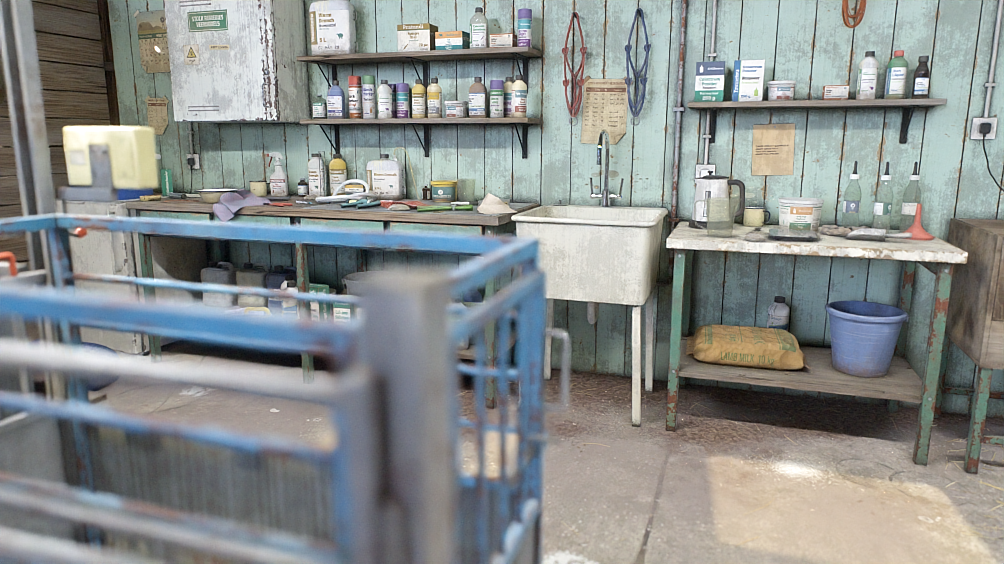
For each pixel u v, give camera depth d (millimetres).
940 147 2820
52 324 1680
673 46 3083
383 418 565
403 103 3461
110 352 3312
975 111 2759
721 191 2903
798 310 3115
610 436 2772
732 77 3028
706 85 2960
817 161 2979
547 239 2812
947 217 2858
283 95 3517
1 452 1593
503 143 3424
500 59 3352
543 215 3235
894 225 2927
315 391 559
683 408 3064
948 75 2766
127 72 4103
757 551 2003
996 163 2768
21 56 1550
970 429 2463
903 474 2465
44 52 3820
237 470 1564
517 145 3403
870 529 2117
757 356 2773
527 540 1241
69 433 1726
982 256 2434
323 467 1482
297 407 3065
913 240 2614
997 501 2277
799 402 3131
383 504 567
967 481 2416
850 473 2472
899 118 2849
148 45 4015
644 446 2685
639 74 3111
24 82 1561
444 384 587
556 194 3383
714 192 2901
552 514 2198
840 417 2964
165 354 3811
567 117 3296
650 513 2212
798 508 2237
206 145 4014
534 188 3415
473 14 3354
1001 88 2717
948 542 2050
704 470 2492
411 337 542
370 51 3567
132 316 743
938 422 2916
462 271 928
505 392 1049
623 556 1977
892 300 2982
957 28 2728
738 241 2578
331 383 561
